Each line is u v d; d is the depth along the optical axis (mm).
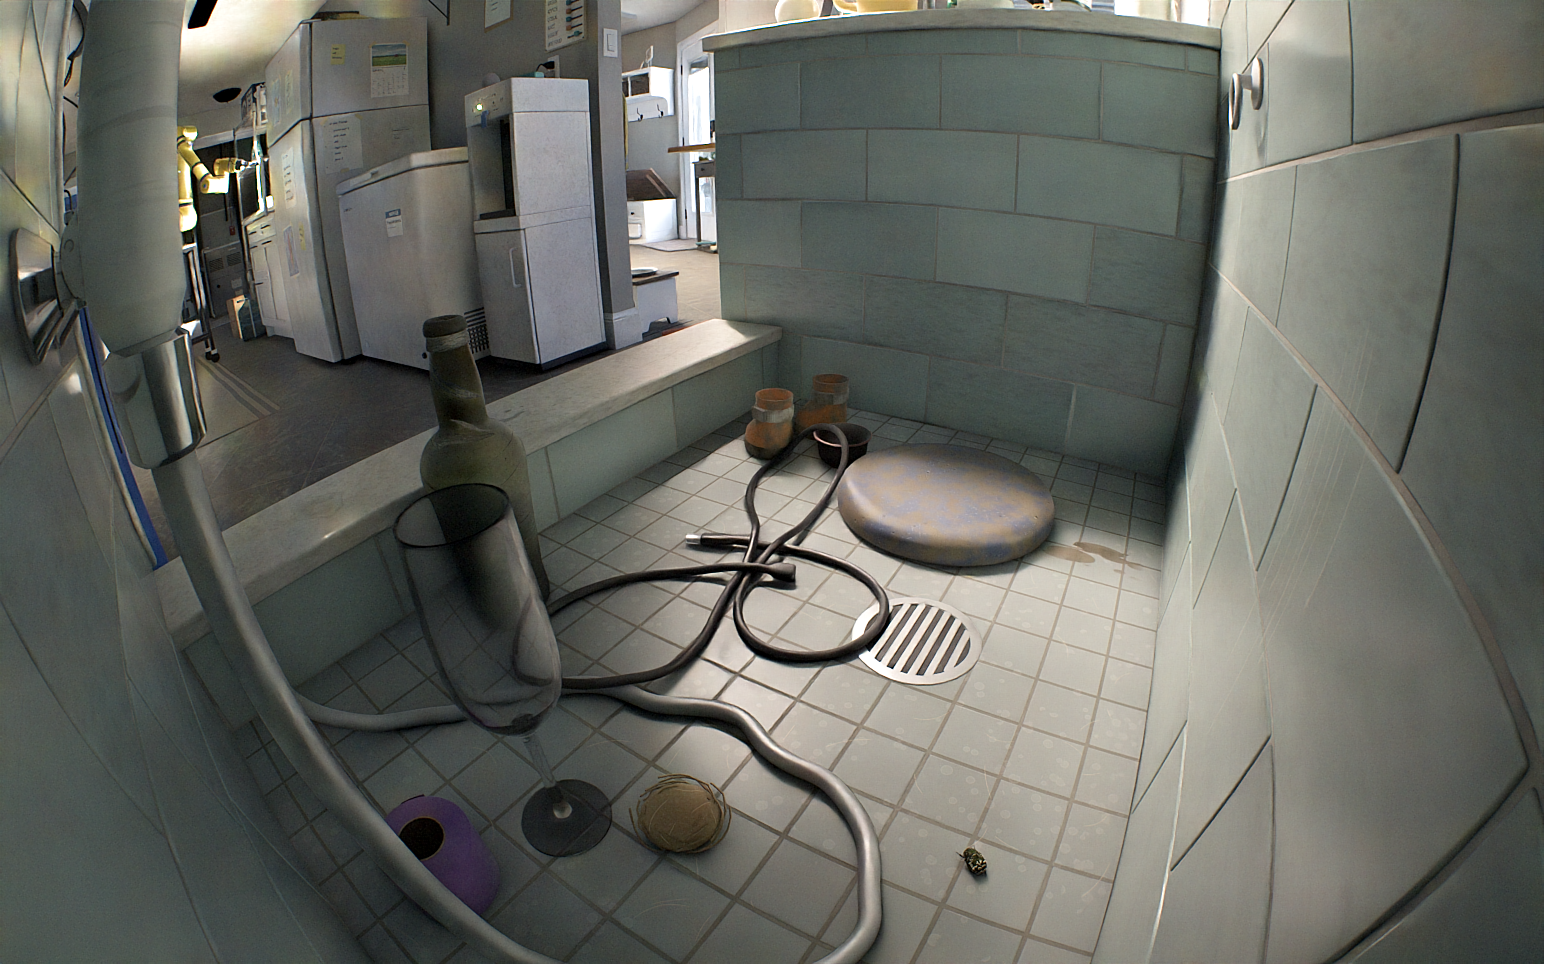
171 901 63
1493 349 65
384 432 1682
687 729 400
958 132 676
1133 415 707
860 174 765
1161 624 454
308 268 2217
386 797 322
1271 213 278
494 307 2087
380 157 2264
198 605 313
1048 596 520
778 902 287
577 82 1838
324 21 1718
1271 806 131
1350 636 118
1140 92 542
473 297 2107
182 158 2360
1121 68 541
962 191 707
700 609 515
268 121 2069
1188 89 511
